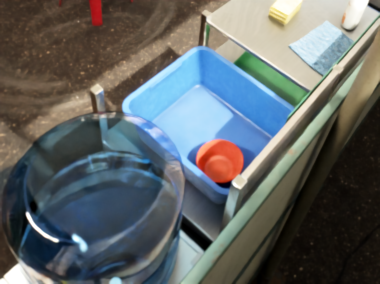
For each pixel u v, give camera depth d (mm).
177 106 1391
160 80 1280
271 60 1339
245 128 1374
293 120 1023
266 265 1733
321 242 2040
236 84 1371
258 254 1466
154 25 2878
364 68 936
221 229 1035
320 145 1271
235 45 1661
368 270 1984
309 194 1296
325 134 1226
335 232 2085
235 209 944
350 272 1965
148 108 1294
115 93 2445
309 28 1475
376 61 903
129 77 2540
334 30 1481
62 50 2601
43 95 2359
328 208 2166
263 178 1266
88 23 2793
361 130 2543
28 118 2247
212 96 1442
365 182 2304
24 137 2168
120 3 2975
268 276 1773
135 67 2601
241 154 1239
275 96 1303
